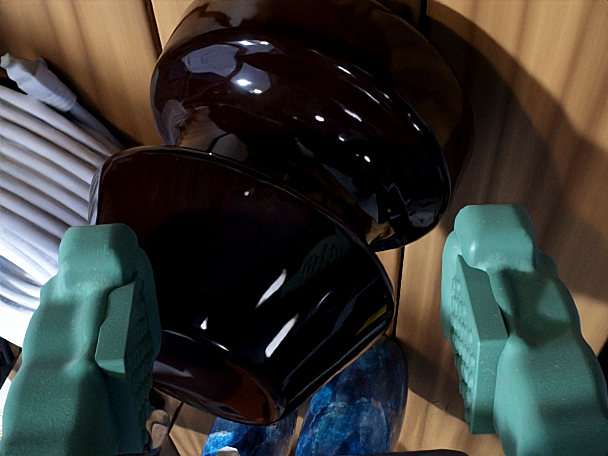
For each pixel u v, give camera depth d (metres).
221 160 0.191
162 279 0.189
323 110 0.212
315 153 0.212
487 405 0.157
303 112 0.213
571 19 0.213
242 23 0.213
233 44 0.213
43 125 0.320
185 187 0.191
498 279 0.167
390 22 0.214
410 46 0.214
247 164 0.192
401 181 0.225
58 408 0.141
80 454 0.132
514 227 0.171
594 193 0.264
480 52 0.235
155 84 0.239
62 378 0.147
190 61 0.223
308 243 0.191
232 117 0.216
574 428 0.131
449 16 0.229
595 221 0.274
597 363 0.146
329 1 0.213
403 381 0.392
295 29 0.208
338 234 0.193
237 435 0.461
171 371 0.212
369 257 0.199
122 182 0.201
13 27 0.311
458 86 0.224
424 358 0.402
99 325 0.159
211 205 0.189
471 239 0.171
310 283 0.193
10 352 0.555
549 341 0.152
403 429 0.487
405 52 0.213
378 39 0.211
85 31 0.296
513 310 0.158
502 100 0.247
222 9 0.220
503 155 0.267
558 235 0.288
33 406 0.141
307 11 0.211
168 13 0.272
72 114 0.330
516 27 0.223
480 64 0.239
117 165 0.204
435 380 0.418
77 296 0.169
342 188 0.214
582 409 0.136
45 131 0.319
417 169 0.222
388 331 0.394
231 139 0.211
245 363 0.191
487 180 0.280
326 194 0.209
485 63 0.238
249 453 0.457
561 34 0.218
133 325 0.163
